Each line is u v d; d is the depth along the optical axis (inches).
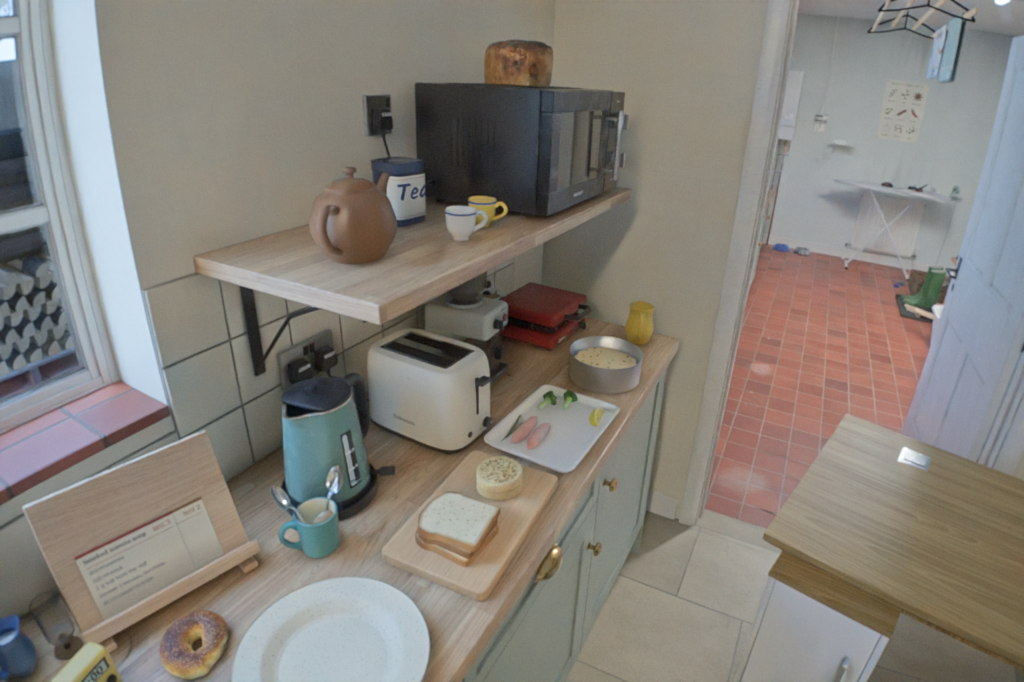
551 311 66.04
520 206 50.05
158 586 32.03
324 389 39.47
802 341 162.94
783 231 258.55
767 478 104.72
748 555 86.95
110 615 29.79
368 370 49.23
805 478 57.40
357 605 33.06
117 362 38.90
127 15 29.18
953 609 41.97
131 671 27.83
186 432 38.70
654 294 82.26
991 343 74.75
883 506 53.61
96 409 35.97
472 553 36.04
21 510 29.19
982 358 77.05
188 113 34.25
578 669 68.33
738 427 120.12
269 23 37.86
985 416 72.06
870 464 59.90
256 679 27.81
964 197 220.98
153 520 32.30
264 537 38.10
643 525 92.18
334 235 34.69
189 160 35.11
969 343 83.67
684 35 68.78
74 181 33.74
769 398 131.99
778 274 220.68
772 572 52.70
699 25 67.62
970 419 76.91
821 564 47.03
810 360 151.68
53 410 35.37
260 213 41.14
